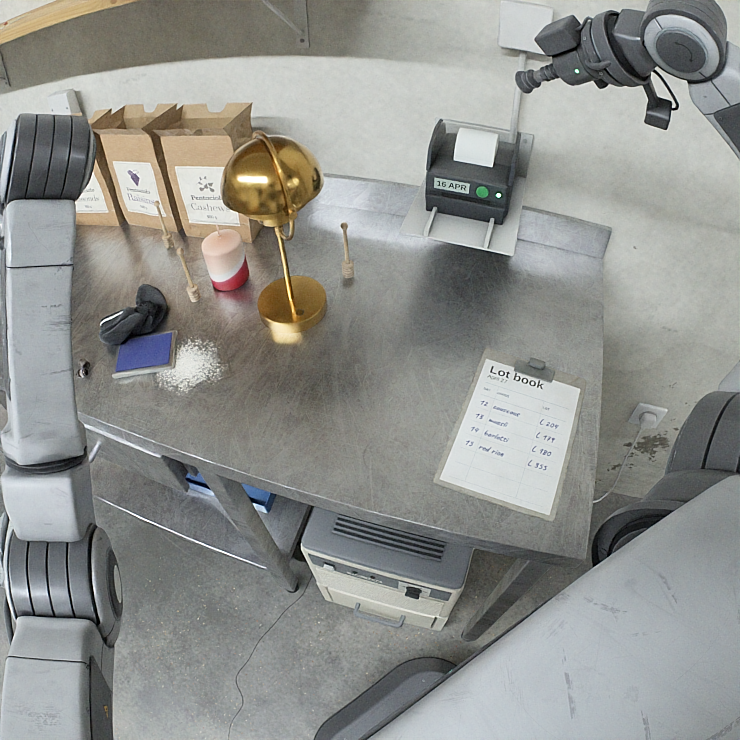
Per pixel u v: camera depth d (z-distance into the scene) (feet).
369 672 4.163
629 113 2.297
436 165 2.436
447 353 2.578
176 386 2.464
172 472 2.515
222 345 2.622
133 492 4.452
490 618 3.368
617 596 0.370
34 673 0.704
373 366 2.532
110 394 2.434
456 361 2.547
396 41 2.384
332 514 3.412
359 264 2.983
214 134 2.525
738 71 0.855
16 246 0.844
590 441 2.261
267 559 3.745
